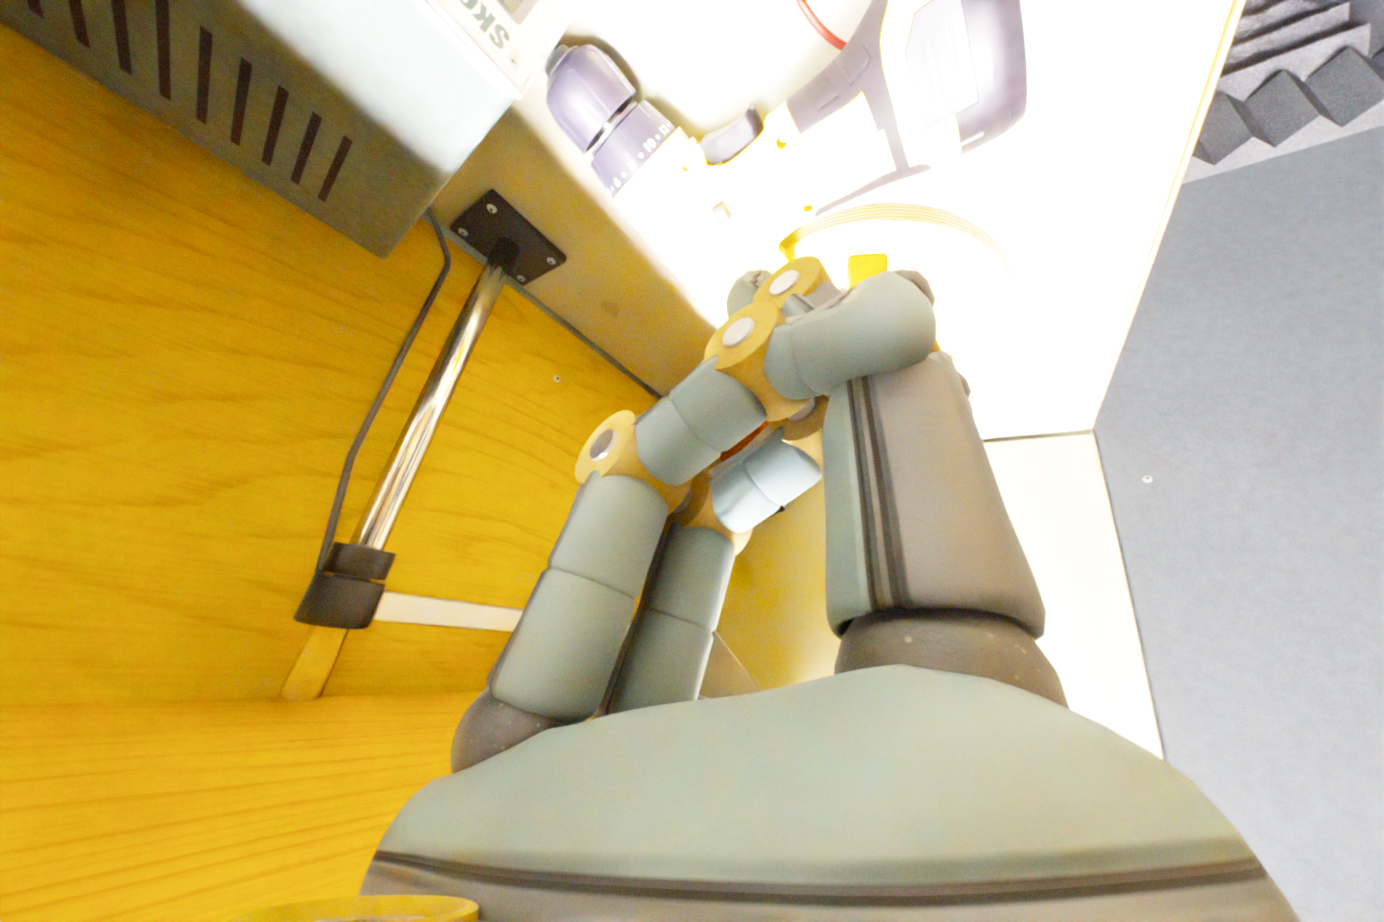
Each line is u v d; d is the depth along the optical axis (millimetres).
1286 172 445
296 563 240
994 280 274
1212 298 438
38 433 172
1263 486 362
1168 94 182
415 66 138
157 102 162
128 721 165
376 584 222
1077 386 385
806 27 183
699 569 71
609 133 201
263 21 131
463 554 321
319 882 104
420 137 162
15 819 103
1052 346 343
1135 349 460
